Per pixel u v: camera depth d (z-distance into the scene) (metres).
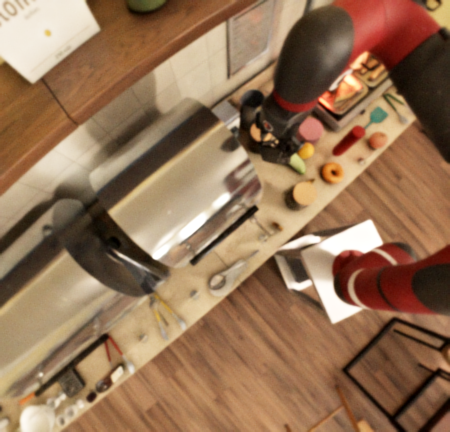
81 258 0.490
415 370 1.508
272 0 0.642
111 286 0.515
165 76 0.629
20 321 0.448
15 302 0.445
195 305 0.851
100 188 0.489
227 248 0.887
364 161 0.920
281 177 0.931
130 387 1.586
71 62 0.320
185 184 0.494
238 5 0.340
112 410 1.555
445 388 1.466
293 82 0.269
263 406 1.523
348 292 0.520
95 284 0.483
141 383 1.589
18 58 0.276
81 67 0.316
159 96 0.678
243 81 0.936
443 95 0.240
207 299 0.854
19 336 0.452
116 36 0.325
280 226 0.854
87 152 0.650
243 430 1.494
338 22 0.211
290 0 0.699
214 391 1.559
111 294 0.513
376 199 1.772
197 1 0.331
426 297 0.285
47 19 0.266
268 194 0.920
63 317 0.478
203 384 1.572
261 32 0.740
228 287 0.845
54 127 0.298
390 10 0.228
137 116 0.682
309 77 0.251
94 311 0.511
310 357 1.575
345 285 0.539
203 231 0.571
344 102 0.920
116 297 0.526
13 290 0.448
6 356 0.451
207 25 0.335
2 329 0.441
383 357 1.543
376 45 0.270
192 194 0.503
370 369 1.532
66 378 0.812
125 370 0.814
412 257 0.573
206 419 1.521
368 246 0.939
